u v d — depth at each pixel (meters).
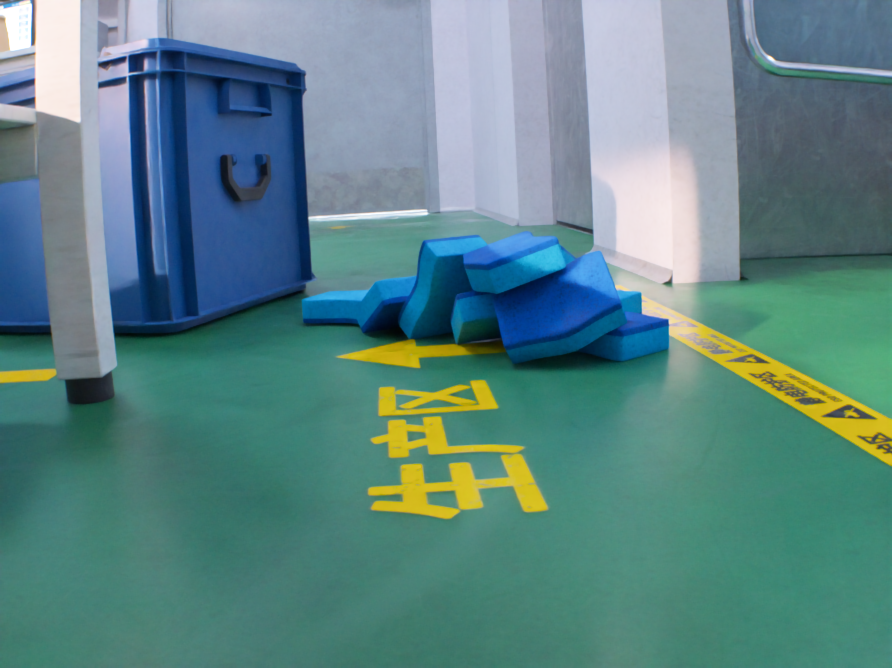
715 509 0.374
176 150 0.901
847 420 0.483
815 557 0.314
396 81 3.555
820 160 1.370
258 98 1.082
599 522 0.372
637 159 1.246
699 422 0.508
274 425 0.549
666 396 0.572
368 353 0.760
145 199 0.890
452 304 0.817
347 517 0.392
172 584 0.322
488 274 0.687
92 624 0.285
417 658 0.267
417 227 2.608
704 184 1.107
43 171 0.584
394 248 1.878
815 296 0.968
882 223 1.400
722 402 0.548
